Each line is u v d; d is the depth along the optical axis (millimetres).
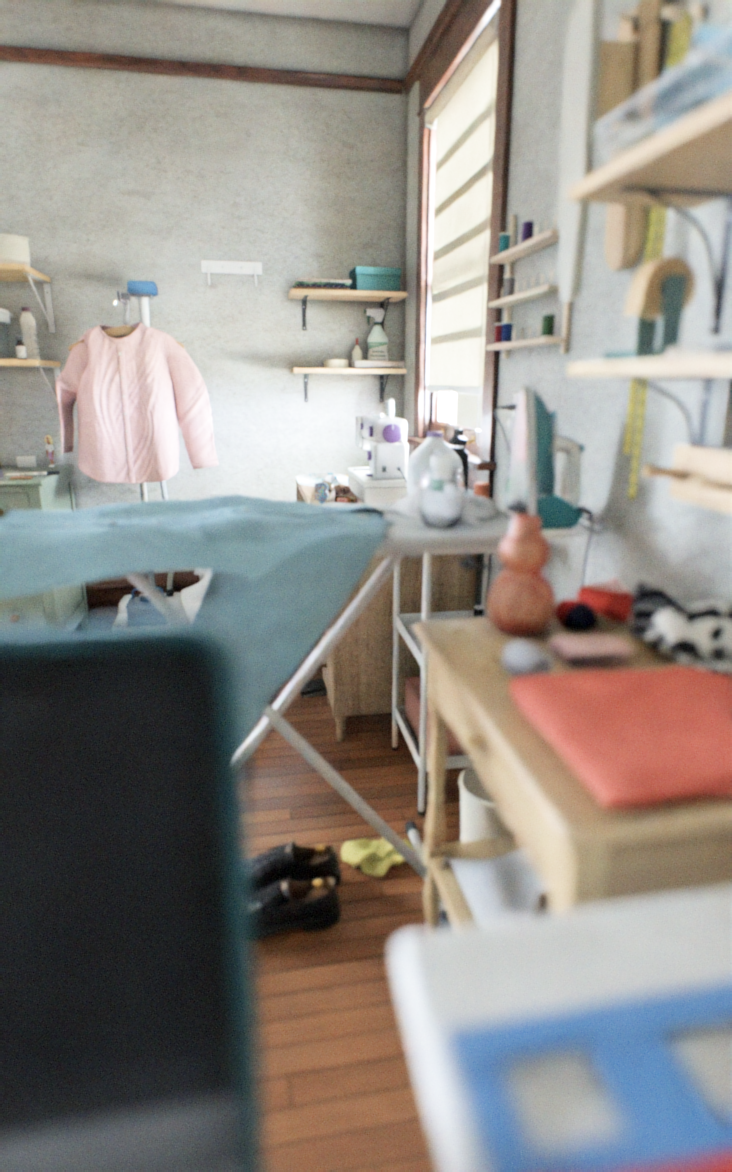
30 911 462
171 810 476
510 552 1123
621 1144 399
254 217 3022
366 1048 1268
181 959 439
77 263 2944
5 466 3037
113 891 471
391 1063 1240
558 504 1449
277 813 1954
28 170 2820
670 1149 396
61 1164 472
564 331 1628
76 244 2924
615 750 758
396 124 3026
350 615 1491
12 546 1172
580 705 860
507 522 1398
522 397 1412
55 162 2829
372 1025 1313
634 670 970
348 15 2834
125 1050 477
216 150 2925
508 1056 451
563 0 1587
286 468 3351
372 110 2993
